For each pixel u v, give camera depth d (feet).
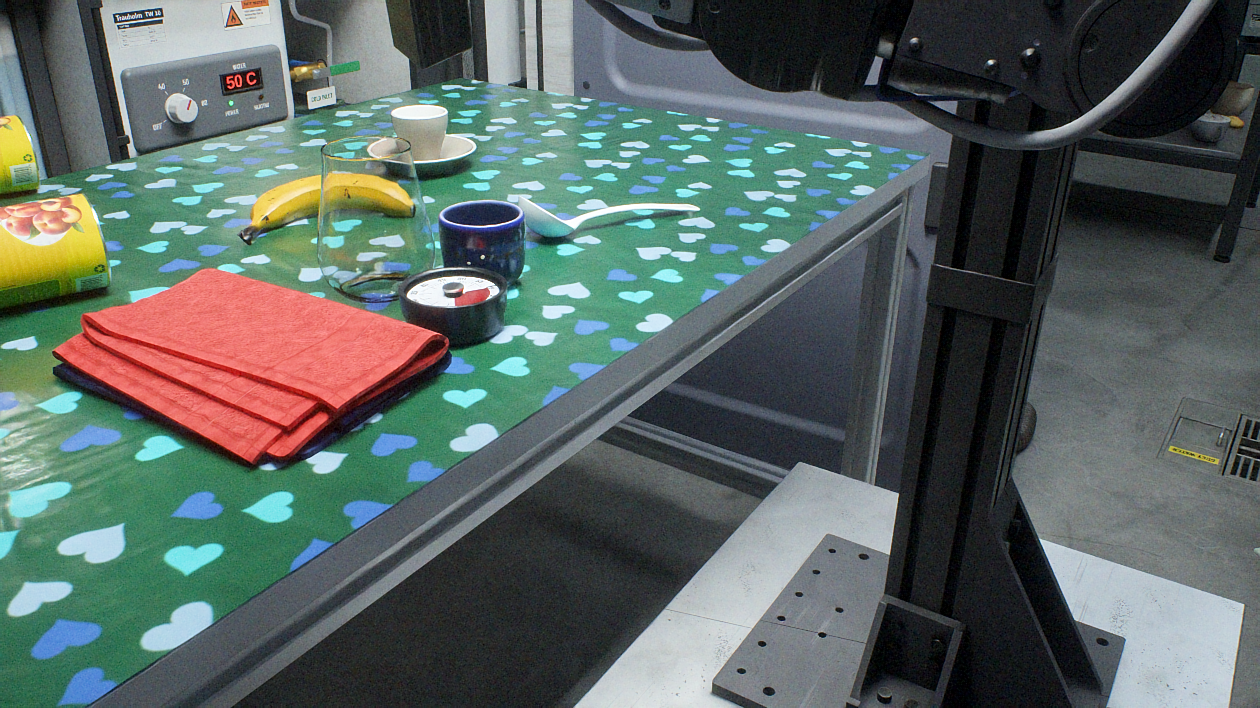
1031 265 1.982
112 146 4.602
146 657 1.515
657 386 2.683
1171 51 1.201
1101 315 8.392
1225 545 5.633
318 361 2.155
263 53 5.268
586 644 4.891
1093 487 6.132
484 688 4.631
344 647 4.859
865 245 5.151
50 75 4.656
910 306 5.144
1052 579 2.396
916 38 1.311
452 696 4.586
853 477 4.639
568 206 3.414
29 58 4.449
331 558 1.767
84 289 2.686
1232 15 15.591
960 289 2.071
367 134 4.228
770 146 4.117
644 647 2.656
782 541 3.066
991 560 2.263
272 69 5.333
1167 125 1.251
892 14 1.355
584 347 2.460
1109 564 2.982
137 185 3.578
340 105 6.048
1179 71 1.232
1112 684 2.509
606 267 2.926
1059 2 1.251
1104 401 7.087
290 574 1.697
